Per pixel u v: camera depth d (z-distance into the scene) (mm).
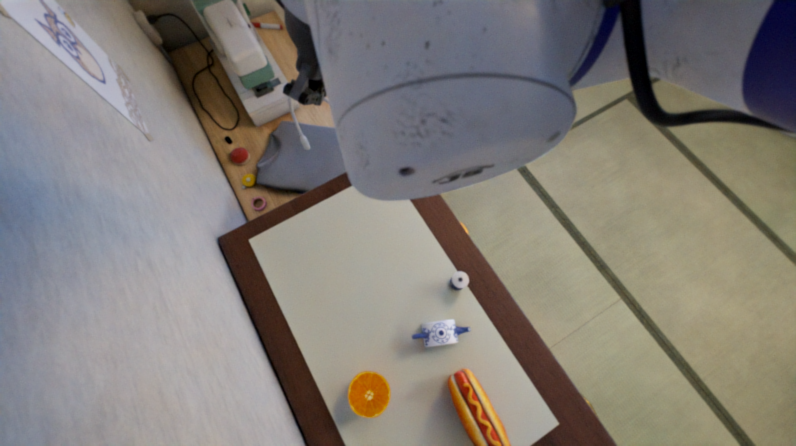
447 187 174
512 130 109
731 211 1845
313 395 589
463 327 610
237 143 1179
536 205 1856
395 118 112
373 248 676
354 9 117
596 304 1677
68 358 241
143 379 299
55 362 230
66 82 449
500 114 105
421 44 107
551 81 111
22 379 205
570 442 566
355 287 650
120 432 249
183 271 481
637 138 2002
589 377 1566
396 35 110
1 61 345
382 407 553
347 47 122
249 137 1187
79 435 220
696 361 1589
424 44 107
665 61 150
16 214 264
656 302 1681
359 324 627
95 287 302
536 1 118
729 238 1793
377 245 678
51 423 207
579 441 566
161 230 483
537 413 578
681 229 1810
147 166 557
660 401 1533
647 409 1522
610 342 1617
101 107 510
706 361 1589
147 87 807
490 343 616
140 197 475
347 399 585
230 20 1002
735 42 120
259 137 1187
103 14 780
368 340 617
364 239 682
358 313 633
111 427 244
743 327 1641
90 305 286
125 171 474
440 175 139
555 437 568
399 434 567
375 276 657
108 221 374
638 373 1572
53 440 203
